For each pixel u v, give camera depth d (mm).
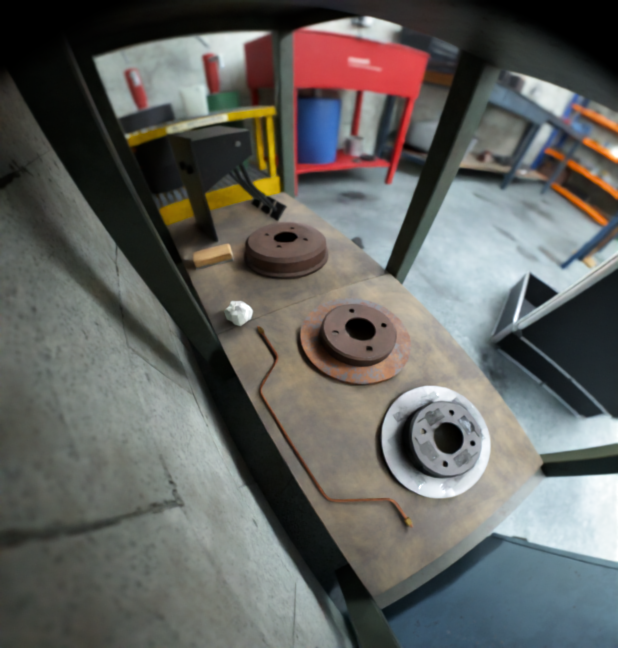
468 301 834
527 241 1102
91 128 95
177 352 525
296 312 540
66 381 134
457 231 1049
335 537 368
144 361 305
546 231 1224
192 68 518
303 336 502
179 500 209
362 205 1100
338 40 352
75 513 91
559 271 1005
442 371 489
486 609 262
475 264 937
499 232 1101
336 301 541
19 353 96
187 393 444
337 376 469
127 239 218
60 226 171
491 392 472
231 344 506
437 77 634
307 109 724
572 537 488
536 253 1053
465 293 851
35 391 101
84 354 169
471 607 287
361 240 956
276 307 545
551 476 398
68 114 73
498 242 1047
